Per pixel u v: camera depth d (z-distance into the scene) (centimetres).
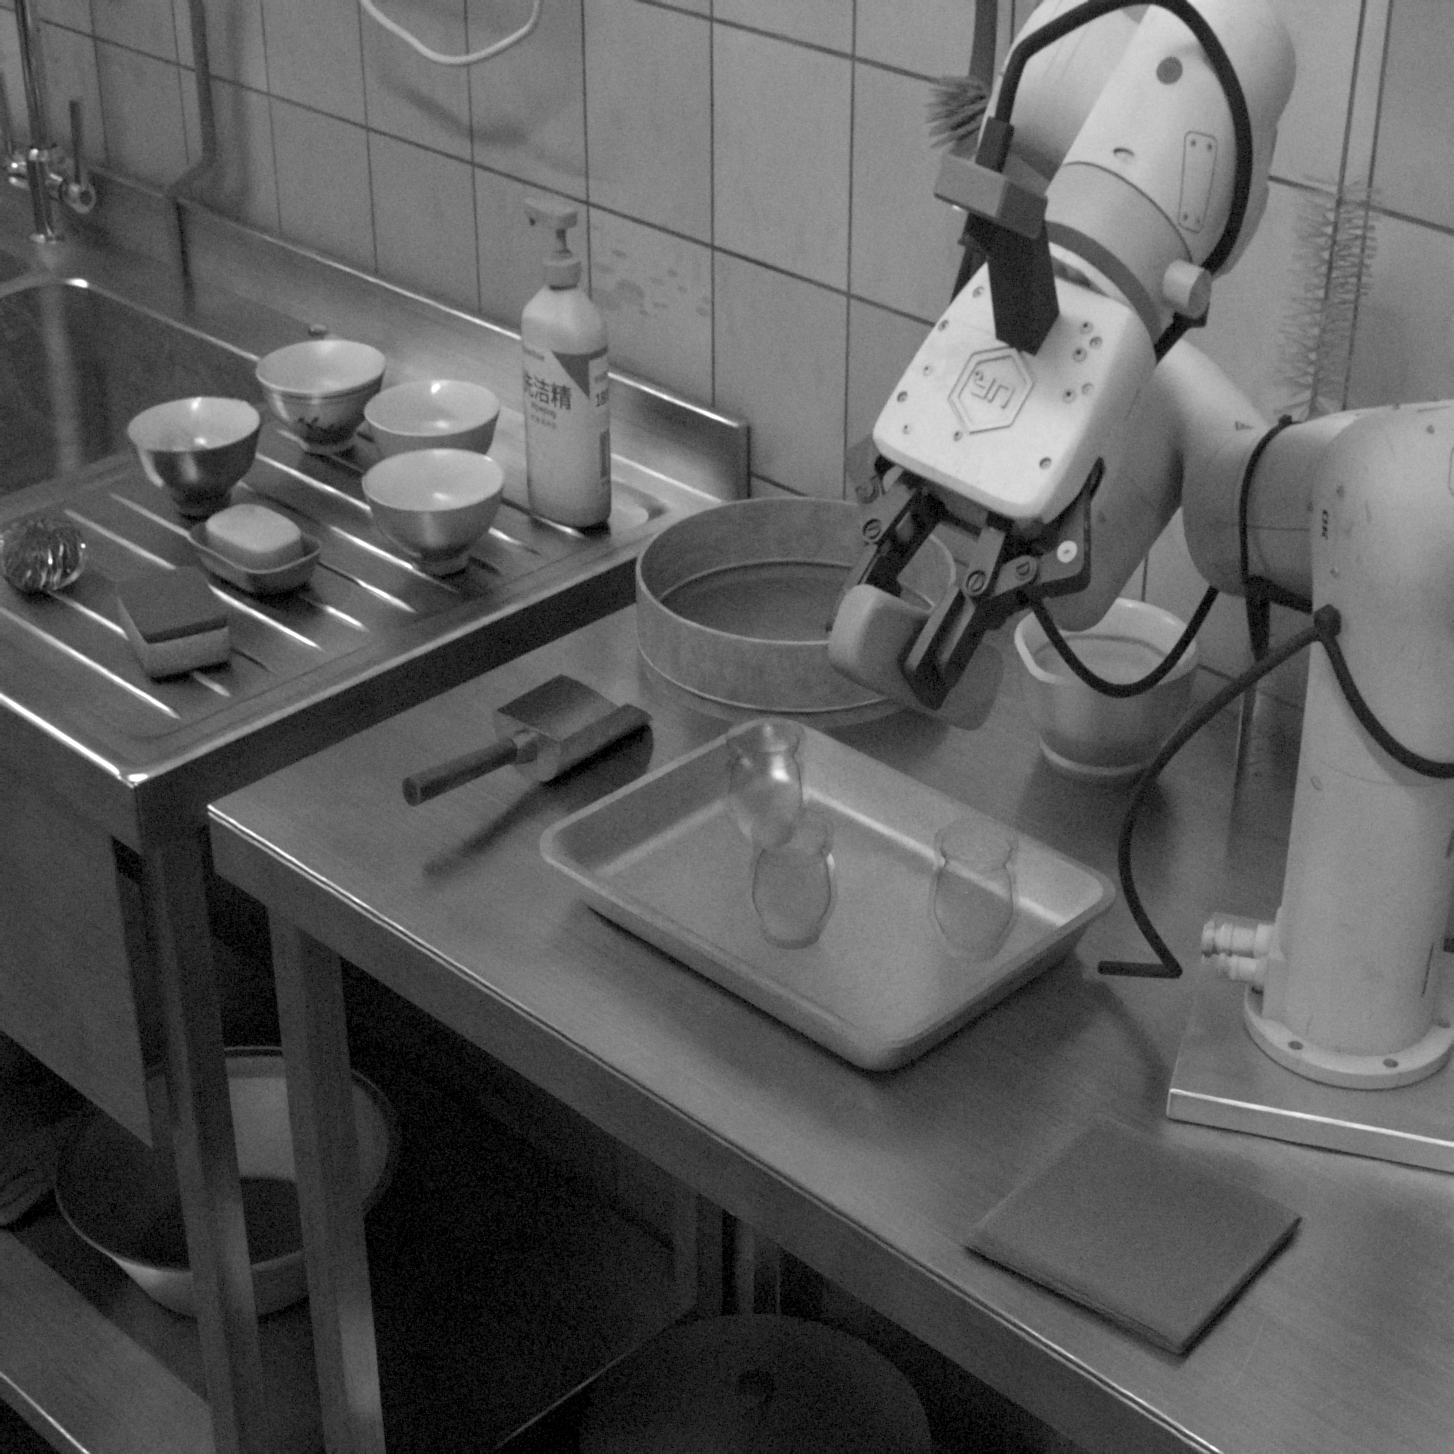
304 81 226.9
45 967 192.2
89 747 173.9
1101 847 164.7
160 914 179.0
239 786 177.4
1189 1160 137.7
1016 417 109.2
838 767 166.6
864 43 179.9
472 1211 255.1
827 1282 238.7
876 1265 135.3
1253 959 144.7
